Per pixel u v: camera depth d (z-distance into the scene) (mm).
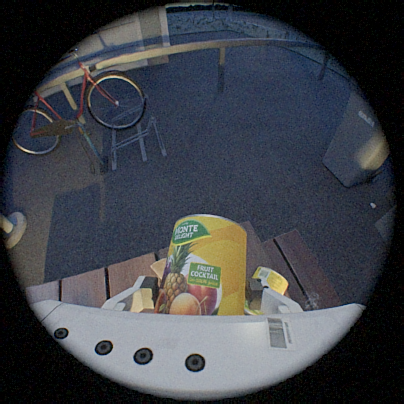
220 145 1851
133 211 1422
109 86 3162
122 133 2102
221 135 1953
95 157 1866
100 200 1508
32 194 1612
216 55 3978
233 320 81
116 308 95
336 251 1130
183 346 67
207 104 2402
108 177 1668
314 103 2361
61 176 1730
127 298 108
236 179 1562
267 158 1699
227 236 144
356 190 1420
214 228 144
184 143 1904
